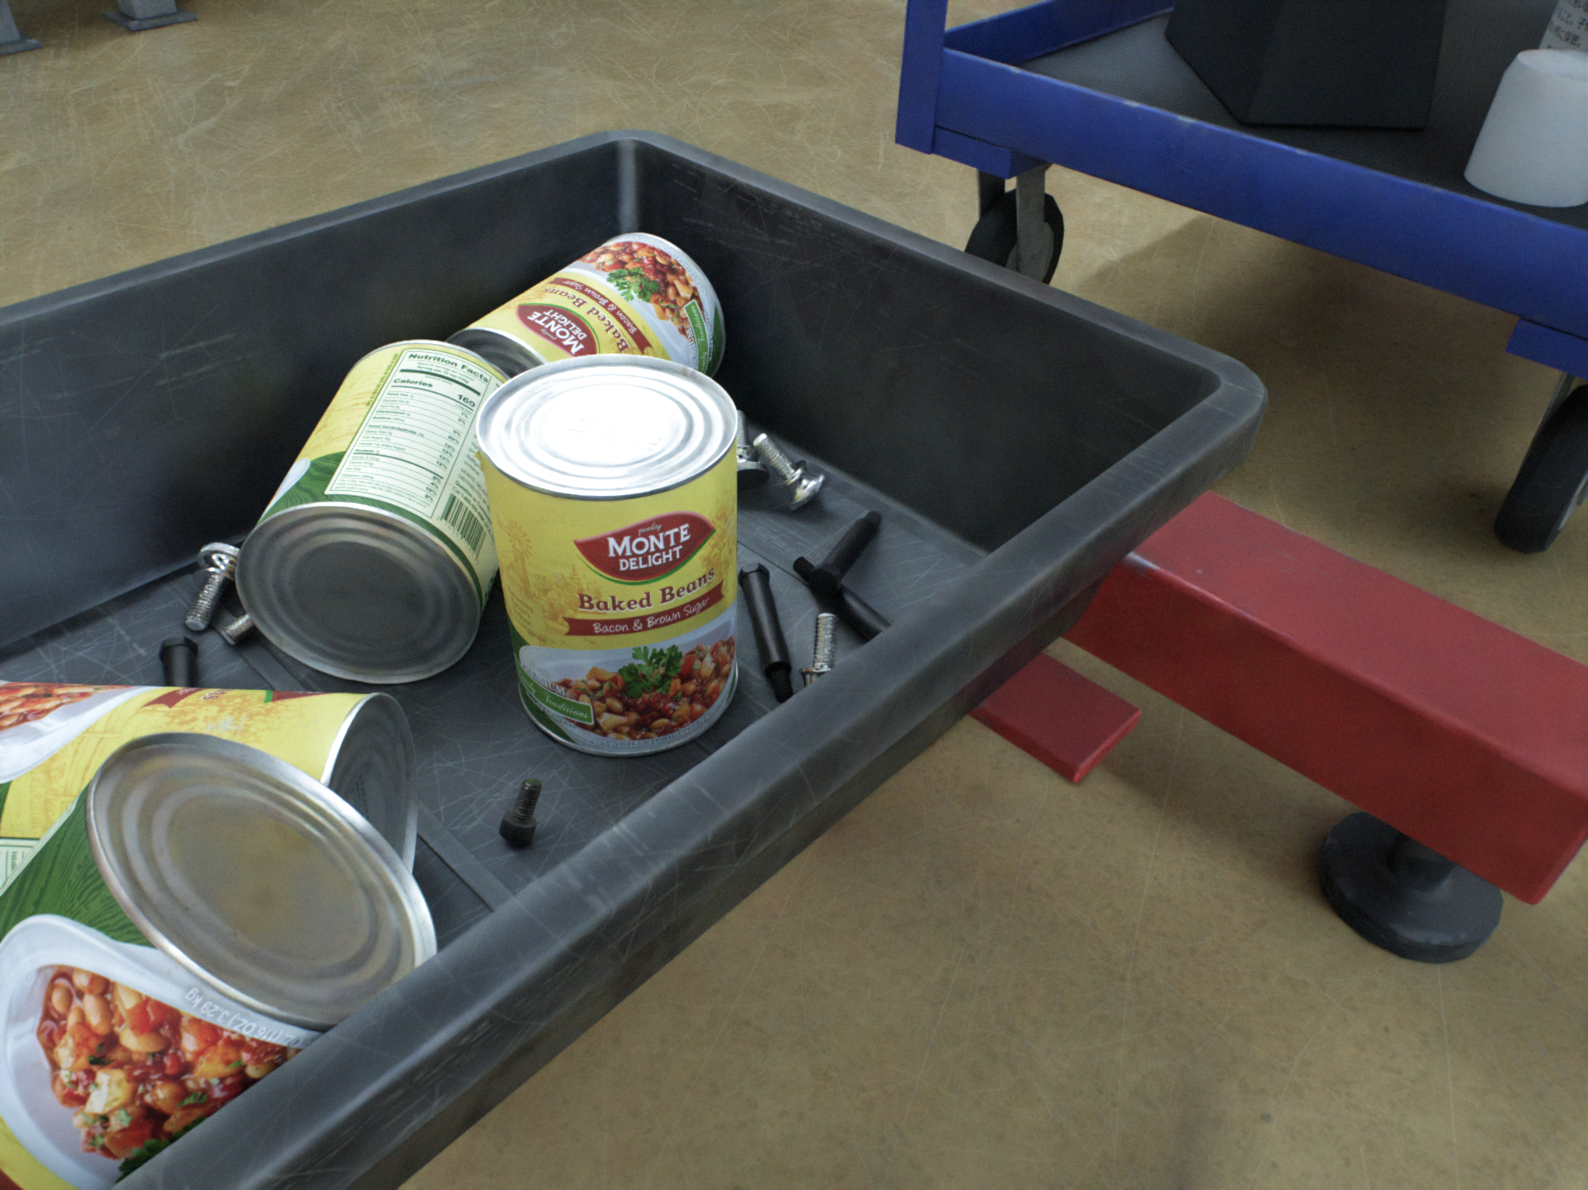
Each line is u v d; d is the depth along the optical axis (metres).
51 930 0.197
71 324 0.396
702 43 1.428
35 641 0.410
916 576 0.451
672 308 0.481
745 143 1.173
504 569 0.350
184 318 0.420
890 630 0.281
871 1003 0.459
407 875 0.261
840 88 1.313
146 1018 0.193
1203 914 0.495
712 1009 0.455
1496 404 0.824
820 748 0.254
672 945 0.313
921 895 0.498
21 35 1.352
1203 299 0.937
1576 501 0.665
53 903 0.199
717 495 0.333
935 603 0.289
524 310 0.446
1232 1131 0.425
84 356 0.401
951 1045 0.447
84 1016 0.193
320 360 0.460
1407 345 0.887
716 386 0.355
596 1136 0.417
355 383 0.413
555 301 0.453
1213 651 0.474
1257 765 0.560
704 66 1.359
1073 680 0.414
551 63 1.352
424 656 0.392
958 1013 0.457
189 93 1.238
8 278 0.905
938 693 0.285
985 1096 0.432
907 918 0.489
